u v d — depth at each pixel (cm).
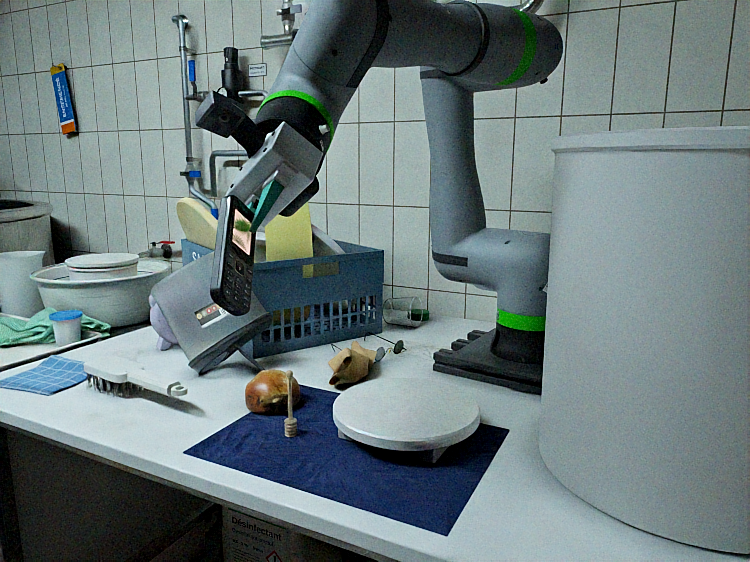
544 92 145.9
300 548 152.7
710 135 55.7
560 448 76.1
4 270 171.0
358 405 91.0
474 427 85.6
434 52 79.2
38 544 129.0
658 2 131.1
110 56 214.2
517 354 111.0
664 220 59.9
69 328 142.5
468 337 132.4
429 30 75.6
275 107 69.0
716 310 58.7
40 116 239.0
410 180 167.1
